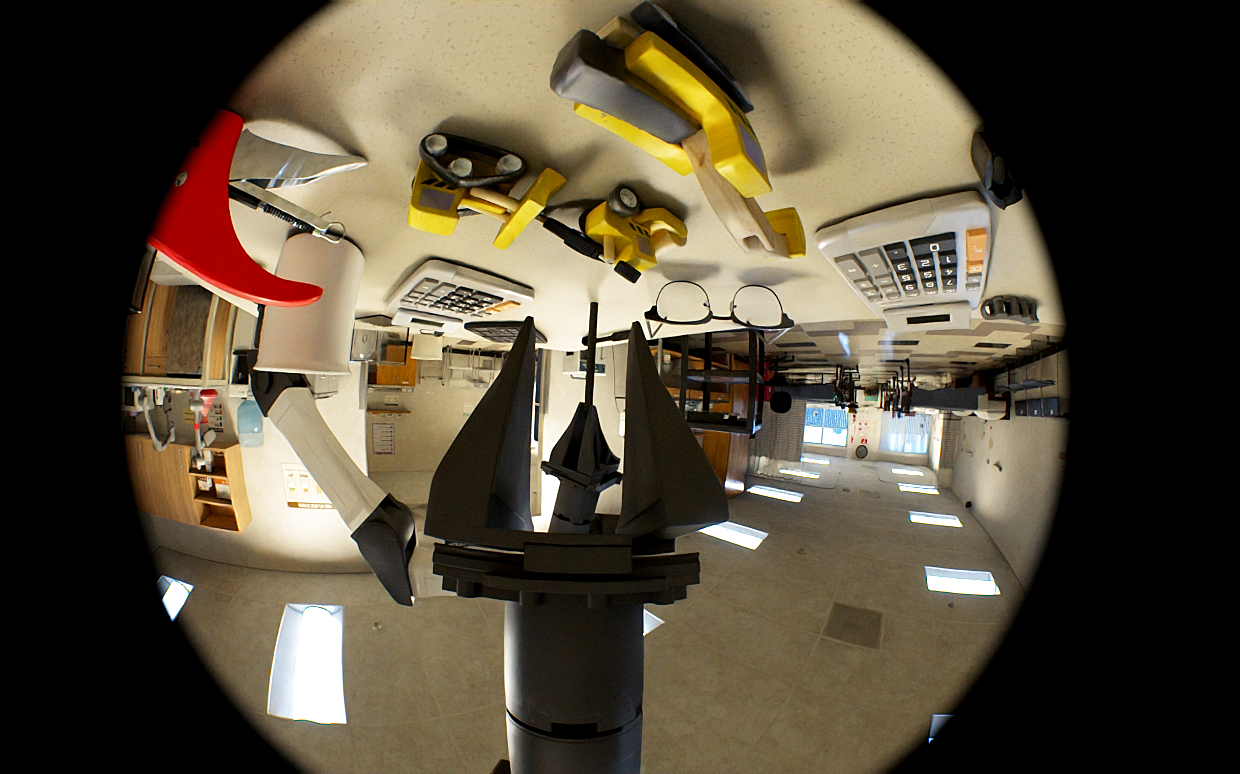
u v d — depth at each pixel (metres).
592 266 0.241
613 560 0.070
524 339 0.105
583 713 0.057
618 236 0.142
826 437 9.057
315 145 0.054
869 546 2.412
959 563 1.096
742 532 3.685
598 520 0.404
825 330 2.504
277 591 1.031
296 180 0.054
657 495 0.081
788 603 1.874
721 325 0.396
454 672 1.167
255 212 0.069
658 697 1.128
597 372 3.039
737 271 0.216
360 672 0.836
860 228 0.098
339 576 1.673
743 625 1.730
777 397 4.460
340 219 0.122
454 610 1.810
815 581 2.092
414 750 0.469
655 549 0.116
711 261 0.207
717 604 2.079
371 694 0.715
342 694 0.596
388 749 0.394
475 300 0.292
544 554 0.070
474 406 6.270
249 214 0.066
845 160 0.067
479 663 1.310
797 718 0.671
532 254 0.218
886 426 7.040
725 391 4.830
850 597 1.643
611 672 0.069
